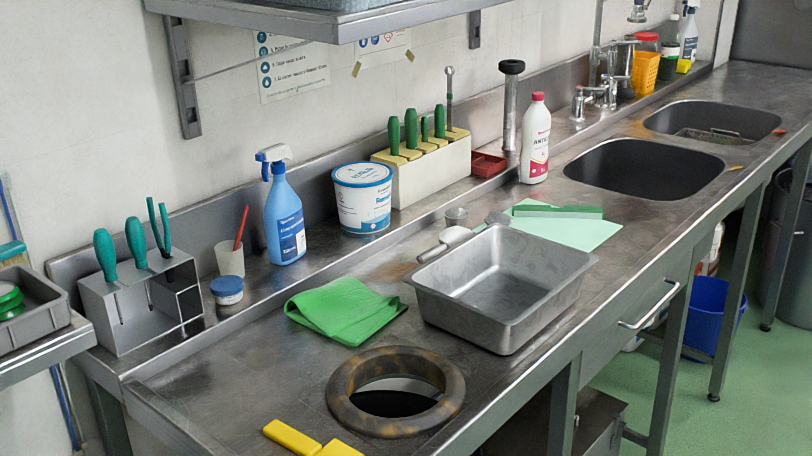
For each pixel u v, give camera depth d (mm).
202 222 1546
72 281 1359
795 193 2702
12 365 1025
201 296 1438
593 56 2441
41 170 1282
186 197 1527
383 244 1746
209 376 1331
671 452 2386
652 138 2393
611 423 2024
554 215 1875
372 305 1503
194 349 1394
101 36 1297
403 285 1600
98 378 1352
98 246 1286
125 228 1331
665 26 3082
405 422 1177
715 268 3338
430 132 2014
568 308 1499
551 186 2064
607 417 2046
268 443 1171
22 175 1260
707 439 2435
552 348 1342
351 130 1847
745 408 2566
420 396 1614
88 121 1322
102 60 1310
